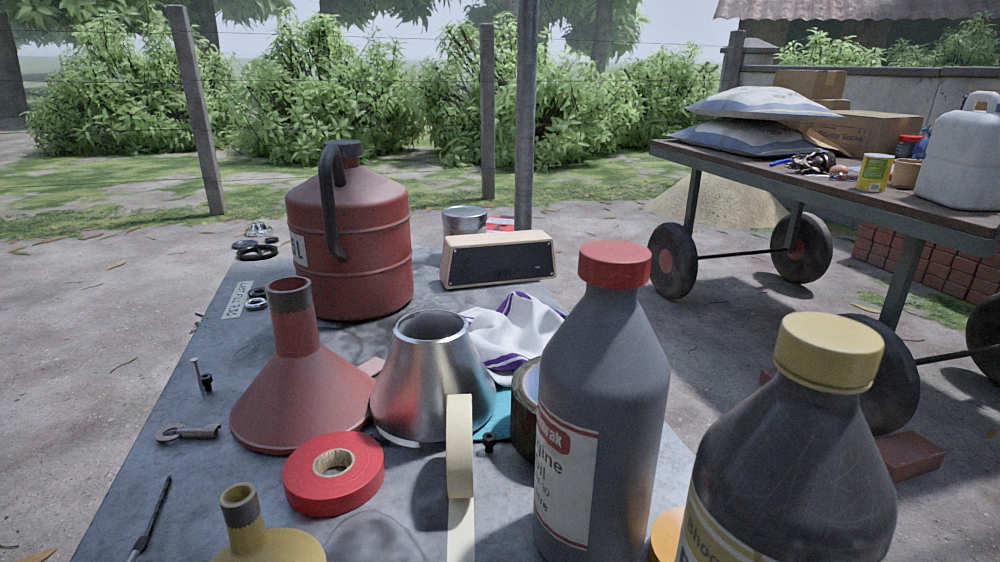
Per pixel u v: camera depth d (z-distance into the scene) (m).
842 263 3.107
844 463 0.216
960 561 1.245
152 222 3.743
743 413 0.246
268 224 3.726
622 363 0.313
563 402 0.325
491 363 0.598
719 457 0.245
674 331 2.299
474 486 0.459
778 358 0.229
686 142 2.417
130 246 3.263
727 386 1.911
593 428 0.320
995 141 1.274
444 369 0.470
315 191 0.692
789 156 2.122
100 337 2.201
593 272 0.308
